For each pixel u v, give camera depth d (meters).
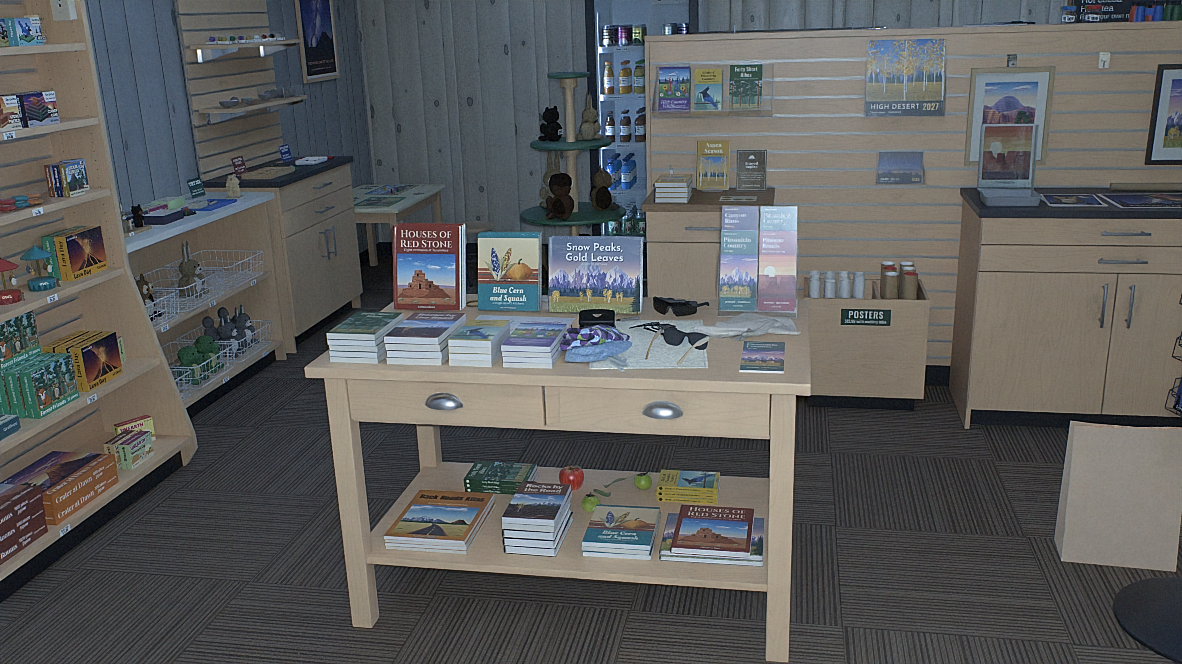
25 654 2.919
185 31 5.088
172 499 3.836
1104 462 3.141
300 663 2.838
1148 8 4.328
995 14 6.382
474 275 6.946
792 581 3.160
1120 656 2.753
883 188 4.482
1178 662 2.717
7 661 2.890
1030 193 4.087
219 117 5.266
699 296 4.357
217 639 2.960
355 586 2.954
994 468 3.869
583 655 2.832
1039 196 3.948
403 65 7.157
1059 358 4.059
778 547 2.675
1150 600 2.965
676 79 4.427
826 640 2.864
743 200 4.279
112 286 3.939
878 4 6.486
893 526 3.469
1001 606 2.996
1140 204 3.943
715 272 4.314
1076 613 2.950
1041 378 4.096
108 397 4.093
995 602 3.016
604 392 2.640
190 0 5.101
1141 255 3.890
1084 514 3.175
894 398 4.433
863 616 2.969
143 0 4.783
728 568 2.814
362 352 2.739
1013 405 4.148
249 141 5.686
